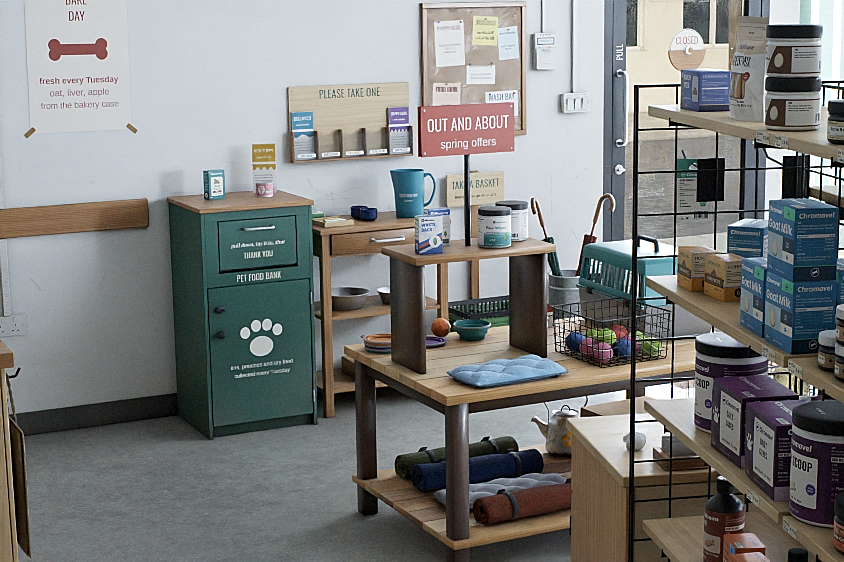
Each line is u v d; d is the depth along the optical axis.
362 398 5.258
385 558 4.929
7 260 6.200
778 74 2.248
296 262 6.324
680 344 5.223
